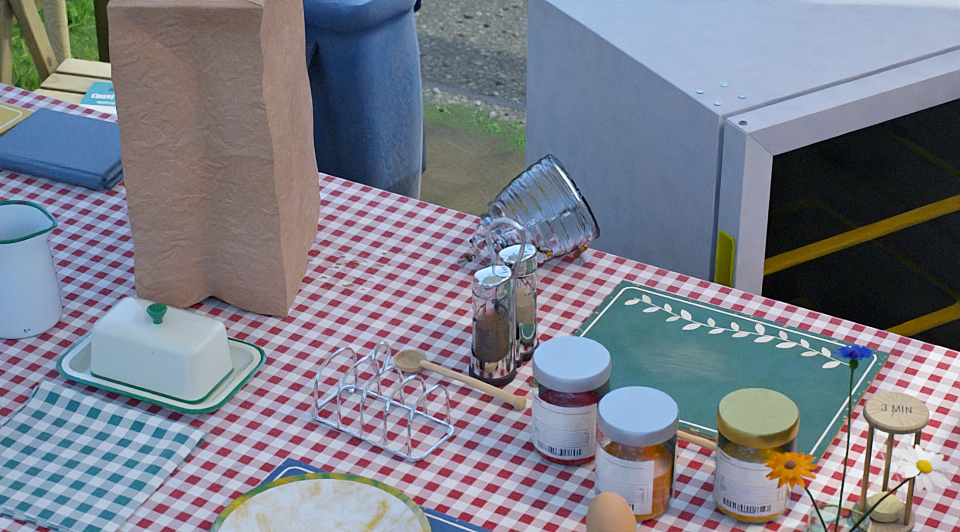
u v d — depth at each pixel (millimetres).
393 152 3718
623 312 2263
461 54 4490
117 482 2014
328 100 3633
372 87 3626
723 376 2163
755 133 2380
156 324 2139
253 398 2138
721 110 2418
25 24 3330
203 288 2271
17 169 2519
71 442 2068
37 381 2162
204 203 2210
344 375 2067
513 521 1972
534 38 2720
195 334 2124
